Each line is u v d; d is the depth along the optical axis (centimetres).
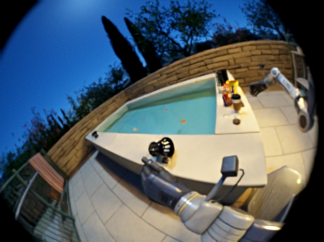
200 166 33.1
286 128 31.1
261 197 15.6
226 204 38.8
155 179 17.8
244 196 33.7
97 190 110.4
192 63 179.6
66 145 205.3
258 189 20.5
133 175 112.3
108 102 317.5
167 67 216.9
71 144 217.2
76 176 171.8
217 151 33.8
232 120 41.1
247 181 16.7
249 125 31.4
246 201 24.0
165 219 51.9
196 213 9.2
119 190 98.5
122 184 105.7
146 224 52.2
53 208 45.5
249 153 23.1
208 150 36.9
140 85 303.4
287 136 26.8
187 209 10.6
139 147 65.7
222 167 9.5
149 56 560.1
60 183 117.7
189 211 9.9
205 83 133.8
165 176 18.0
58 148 188.4
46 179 83.2
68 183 158.3
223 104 55.1
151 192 17.2
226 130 39.0
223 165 9.6
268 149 42.1
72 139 221.6
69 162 203.8
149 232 44.3
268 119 59.1
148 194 17.7
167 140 47.8
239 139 30.7
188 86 154.4
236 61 118.6
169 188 15.4
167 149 48.8
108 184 114.4
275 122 48.4
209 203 9.4
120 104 352.7
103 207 80.3
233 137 33.5
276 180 13.5
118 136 101.9
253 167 18.4
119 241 38.0
